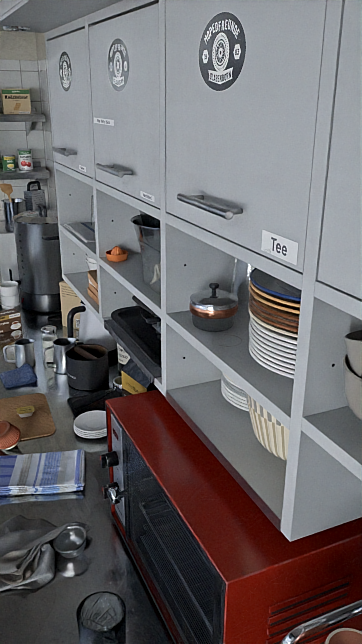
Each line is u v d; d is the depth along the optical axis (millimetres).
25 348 2069
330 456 773
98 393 1817
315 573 851
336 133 591
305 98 628
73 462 1535
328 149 606
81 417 1721
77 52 1390
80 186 1838
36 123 3266
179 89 909
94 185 1422
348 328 707
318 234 641
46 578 1182
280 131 679
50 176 3286
